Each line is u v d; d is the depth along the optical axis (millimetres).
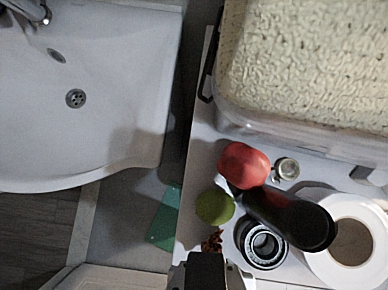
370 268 208
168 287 110
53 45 319
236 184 204
